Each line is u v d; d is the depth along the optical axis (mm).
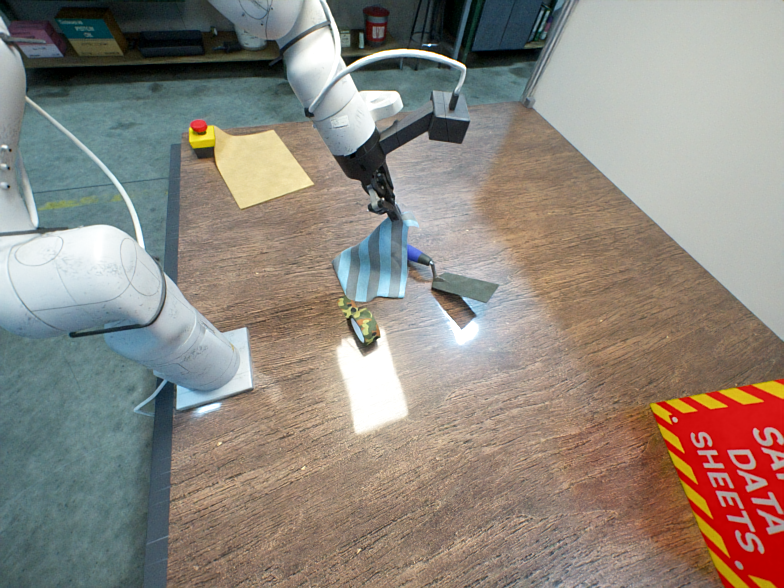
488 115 1079
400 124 393
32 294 229
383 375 548
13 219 250
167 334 322
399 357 569
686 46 696
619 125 866
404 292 636
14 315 231
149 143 2180
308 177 818
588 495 473
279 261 665
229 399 506
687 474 484
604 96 887
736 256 697
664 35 729
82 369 1323
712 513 447
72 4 2527
